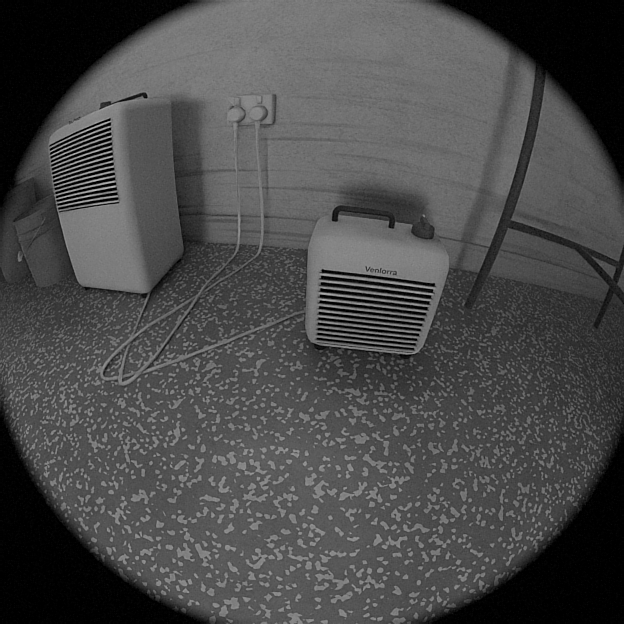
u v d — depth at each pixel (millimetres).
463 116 577
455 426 426
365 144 675
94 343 518
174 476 337
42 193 803
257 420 430
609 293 552
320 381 498
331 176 740
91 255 576
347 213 799
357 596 220
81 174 443
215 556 253
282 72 571
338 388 488
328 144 687
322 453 393
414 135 639
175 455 364
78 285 687
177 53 521
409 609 196
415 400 470
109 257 574
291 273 761
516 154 600
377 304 462
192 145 710
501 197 688
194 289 689
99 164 431
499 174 650
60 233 644
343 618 193
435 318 646
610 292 547
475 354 558
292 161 726
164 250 673
